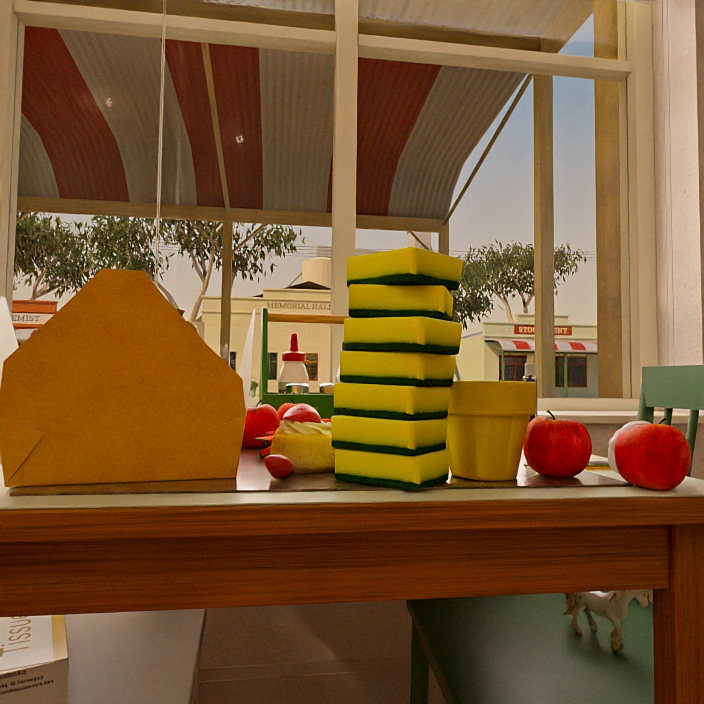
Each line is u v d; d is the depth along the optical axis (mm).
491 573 503
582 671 749
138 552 462
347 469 524
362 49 1487
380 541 491
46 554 452
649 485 508
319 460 568
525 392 531
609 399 1504
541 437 561
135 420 508
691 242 1416
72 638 826
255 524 437
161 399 514
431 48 1496
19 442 479
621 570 521
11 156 1355
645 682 723
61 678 621
